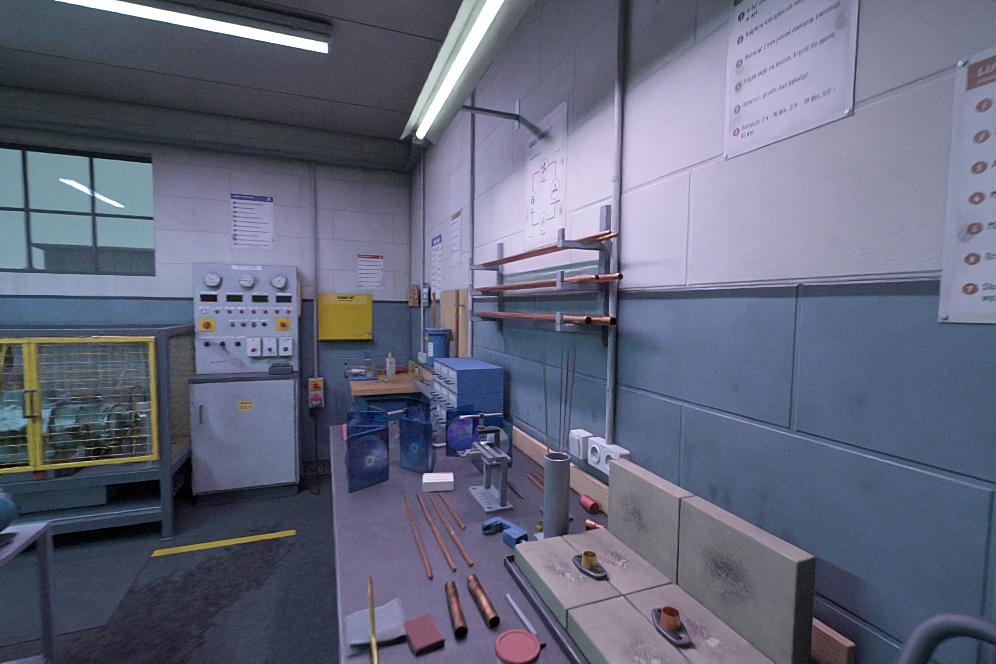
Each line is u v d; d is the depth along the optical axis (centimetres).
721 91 88.9
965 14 55.1
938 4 57.5
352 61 269.4
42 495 275.0
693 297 96.3
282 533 290.4
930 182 58.5
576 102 139.6
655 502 90.8
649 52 108.3
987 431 53.7
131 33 243.9
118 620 209.2
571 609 77.3
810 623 65.3
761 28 80.4
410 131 184.8
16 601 221.1
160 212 339.8
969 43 54.8
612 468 104.3
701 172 93.8
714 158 90.7
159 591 230.6
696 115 94.9
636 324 114.0
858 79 66.2
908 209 60.7
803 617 64.7
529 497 133.1
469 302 238.3
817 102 71.4
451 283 279.4
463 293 249.3
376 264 397.1
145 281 339.2
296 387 343.8
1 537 156.4
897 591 62.4
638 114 112.3
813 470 73.0
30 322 317.2
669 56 102.1
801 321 74.5
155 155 336.5
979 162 53.9
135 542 277.5
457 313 245.3
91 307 328.7
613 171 118.3
